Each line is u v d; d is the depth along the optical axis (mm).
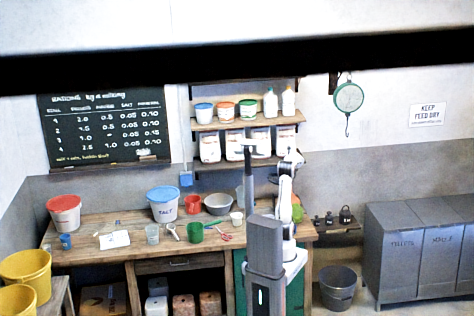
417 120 3962
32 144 3698
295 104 3806
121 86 1292
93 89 1287
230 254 3547
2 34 3389
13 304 2838
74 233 3698
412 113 3935
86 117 3650
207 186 3984
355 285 4035
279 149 3761
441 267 3947
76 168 3736
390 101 3882
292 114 3658
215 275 4260
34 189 3833
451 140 4069
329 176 4070
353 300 4207
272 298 2924
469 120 4019
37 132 3668
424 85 3863
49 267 3008
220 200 3970
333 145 3970
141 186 3921
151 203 3716
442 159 4126
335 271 4232
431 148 4076
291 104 3629
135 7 3417
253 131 3709
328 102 3829
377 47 1328
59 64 1254
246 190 2930
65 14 3385
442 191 4243
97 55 1256
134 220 3830
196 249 3467
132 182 3900
